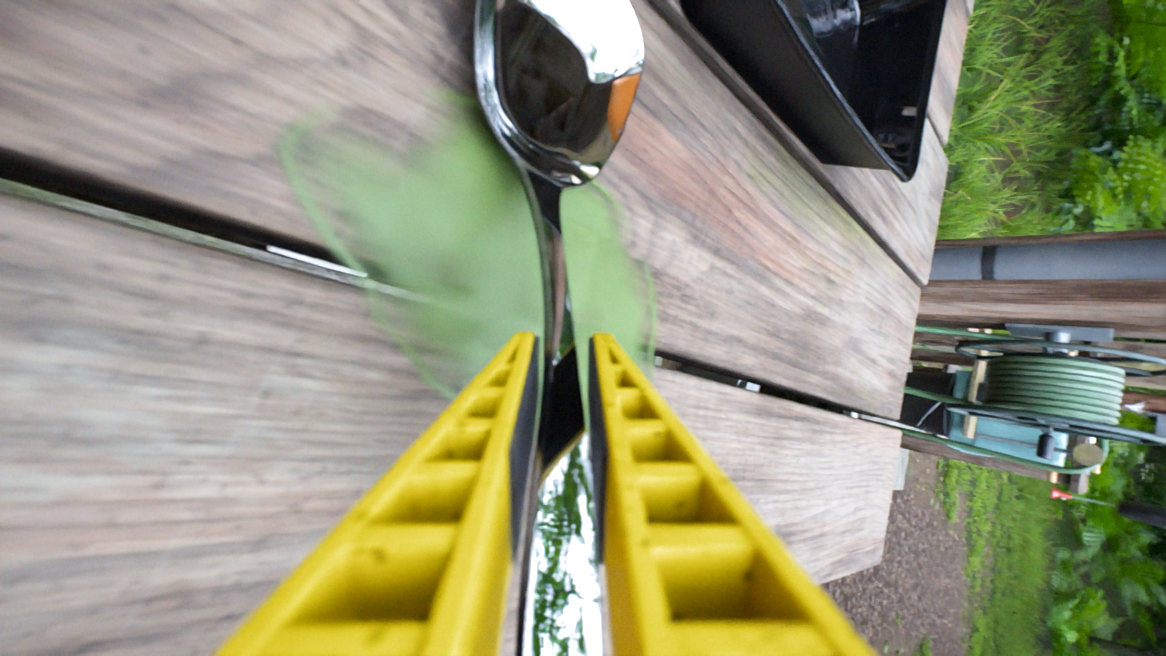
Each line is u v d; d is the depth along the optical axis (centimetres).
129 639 9.3
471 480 5.8
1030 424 135.6
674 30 19.0
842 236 29.9
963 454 173.3
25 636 8.5
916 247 39.9
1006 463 165.0
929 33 26.0
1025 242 71.0
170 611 9.7
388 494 5.4
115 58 8.5
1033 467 160.3
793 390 28.2
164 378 9.3
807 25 23.3
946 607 473.1
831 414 31.4
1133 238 63.6
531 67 13.6
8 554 8.2
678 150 18.7
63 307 8.4
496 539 5.5
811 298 27.8
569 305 11.3
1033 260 66.1
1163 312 62.7
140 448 9.2
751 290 23.3
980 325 132.8
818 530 31.7
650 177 17.8
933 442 179.9
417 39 11.8
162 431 9.4
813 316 28.2
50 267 8.2
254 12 9.7
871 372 35.6
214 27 9.3
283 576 11.0
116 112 8.6
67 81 8.2
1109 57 750.6
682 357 20.9
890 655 353.0
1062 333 120.3
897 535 338.1
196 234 48.8
